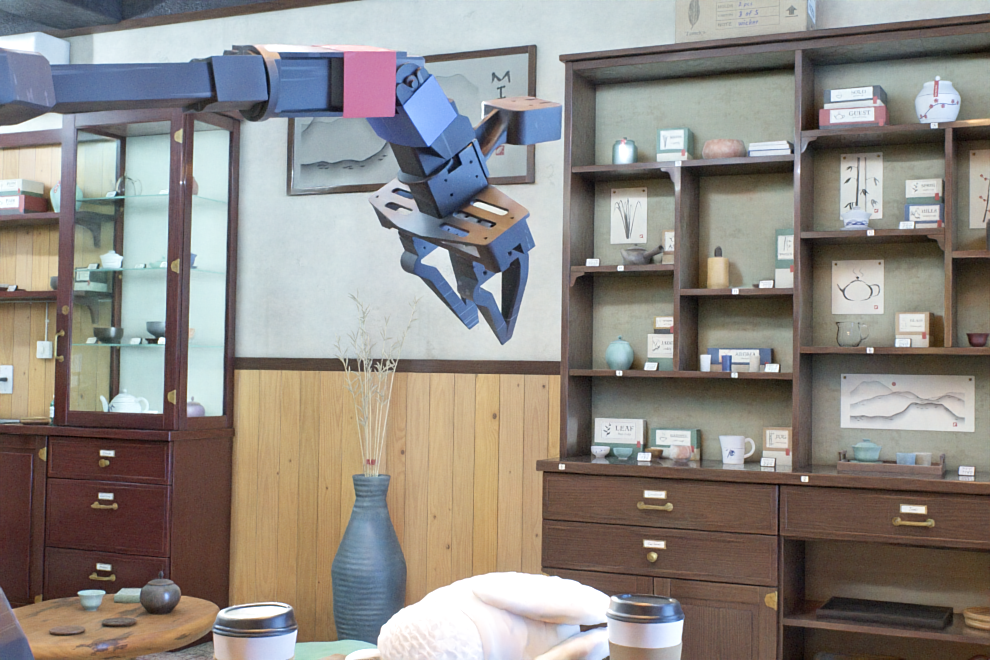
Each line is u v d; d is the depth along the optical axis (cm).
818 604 389.2
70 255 485.2
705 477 372.8
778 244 399.9
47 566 480.2
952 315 364.7
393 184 93.1
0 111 62.7
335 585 436.6
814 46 380.8
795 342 379.9
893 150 392.6
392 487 462.8
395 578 435.3
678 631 103.0
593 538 388.9
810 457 396.5
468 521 449.4
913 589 384.3
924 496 348.9
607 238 431.0
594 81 429.1
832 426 396.9
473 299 86.0
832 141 388.1
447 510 453.1
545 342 441.1
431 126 81.9
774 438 394.9
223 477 487.4
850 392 394.8
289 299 486.6
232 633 93.5
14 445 489.8
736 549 370.2
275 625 94.3
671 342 408.3
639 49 402.1
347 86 77.5
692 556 375.6
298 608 477.7
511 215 83.5
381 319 469.1
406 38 469.7
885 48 380.0
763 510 367.4
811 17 392.5
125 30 526.4
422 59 80.9
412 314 447.8
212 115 481.2
